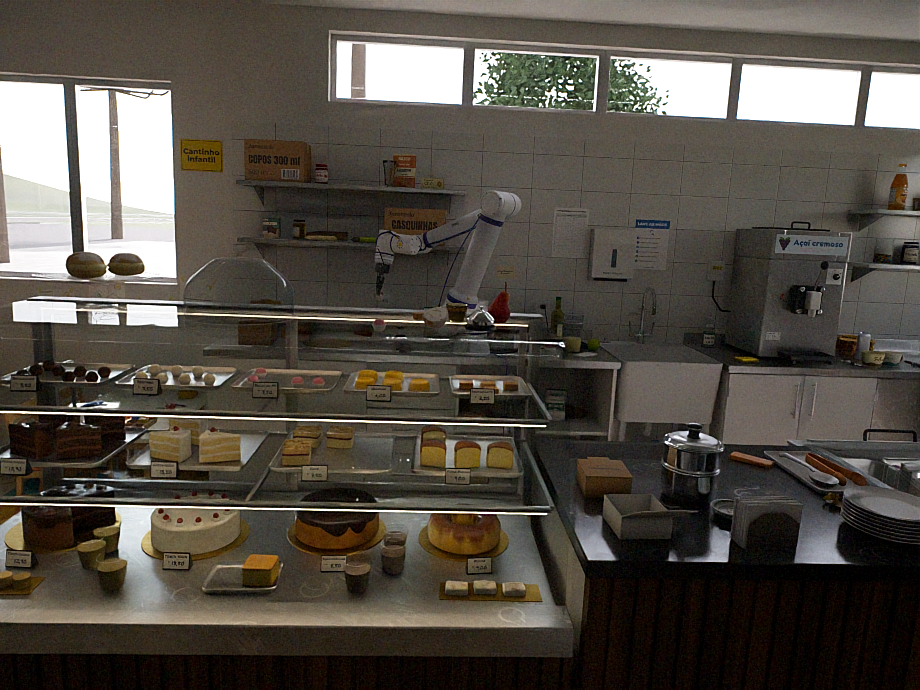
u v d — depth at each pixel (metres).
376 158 3.814
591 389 3.910
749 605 1.428
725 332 4.041
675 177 3.916
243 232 3.849
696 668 1.462
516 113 3.809
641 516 1.428
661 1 3.342
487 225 3.086
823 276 3.571
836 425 3.551
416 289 3.956
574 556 1.522
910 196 4.004
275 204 3.831
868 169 3.964
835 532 1.541
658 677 1.448
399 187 3.584
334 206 3.849
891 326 4.141
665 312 4.055
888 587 1.437
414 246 3.369
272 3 3.639
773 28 3.697
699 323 4.077
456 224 3.341
